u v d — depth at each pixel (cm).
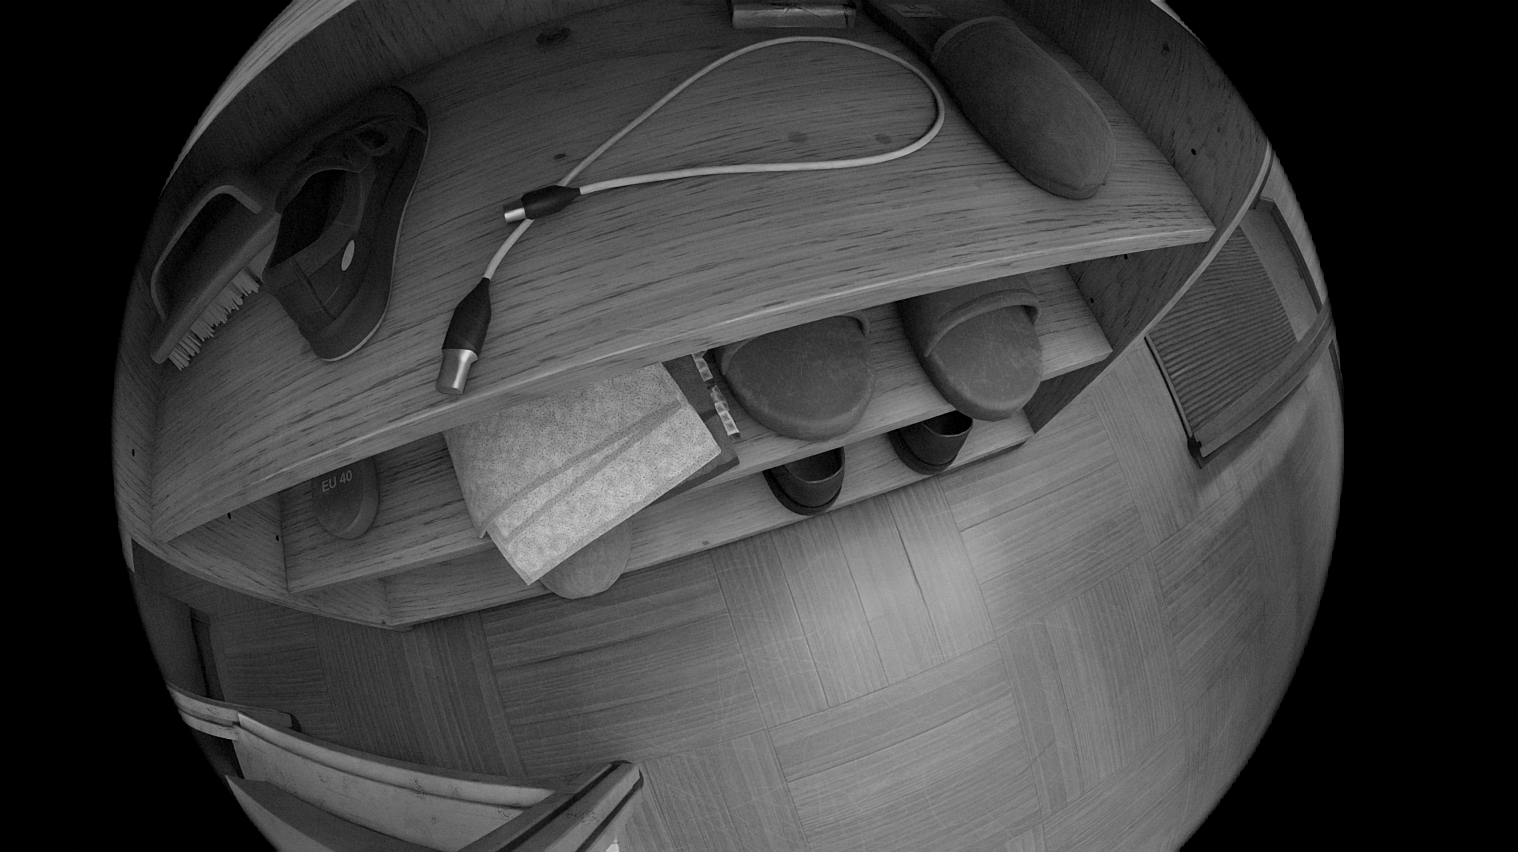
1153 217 23.2
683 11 29.3
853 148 23.9
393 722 49.4
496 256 20.9
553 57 27.7
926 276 21.5
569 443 33.9
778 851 45.3
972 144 24.3
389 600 50.0
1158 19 16.8
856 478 54.1
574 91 26.1
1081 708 48.8
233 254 19.1
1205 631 50.1
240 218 20.0
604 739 49.9
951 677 51.3
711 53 27.1
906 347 39.5
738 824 46.6
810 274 21.3
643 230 22.2
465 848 19.4
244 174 18.0
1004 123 22.1
